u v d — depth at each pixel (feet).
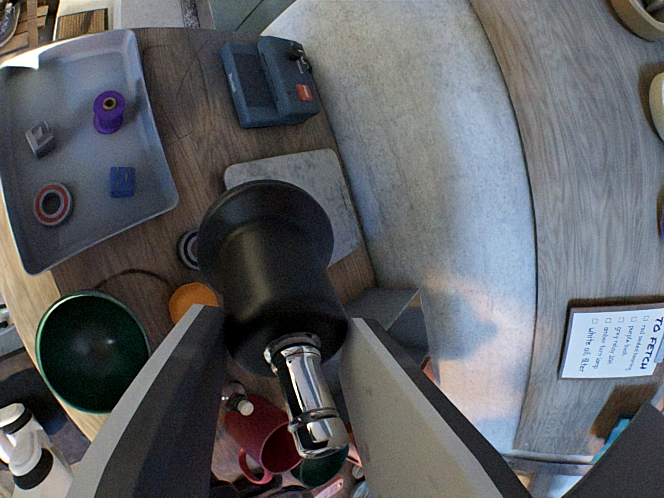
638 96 0.454
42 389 1.409
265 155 1.261
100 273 0.701
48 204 0.543
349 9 1.204
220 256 0.290
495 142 1.094
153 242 0.860
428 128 1.292
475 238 1.364
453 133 1.217
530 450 1.437
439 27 0.982
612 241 0.792
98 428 0.587
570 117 0.754
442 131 1.250
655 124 0.415
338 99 1.559
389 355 0.165
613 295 0.840
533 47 0.715
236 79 1.030
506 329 1.409
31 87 0.401
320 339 0.226
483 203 1.262
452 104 1.151
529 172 0.994
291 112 1.157
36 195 0.480
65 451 1.372
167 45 0.831
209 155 1.038
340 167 1.691
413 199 1.529
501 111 1.007
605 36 0.433
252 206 0.280
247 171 1.104
